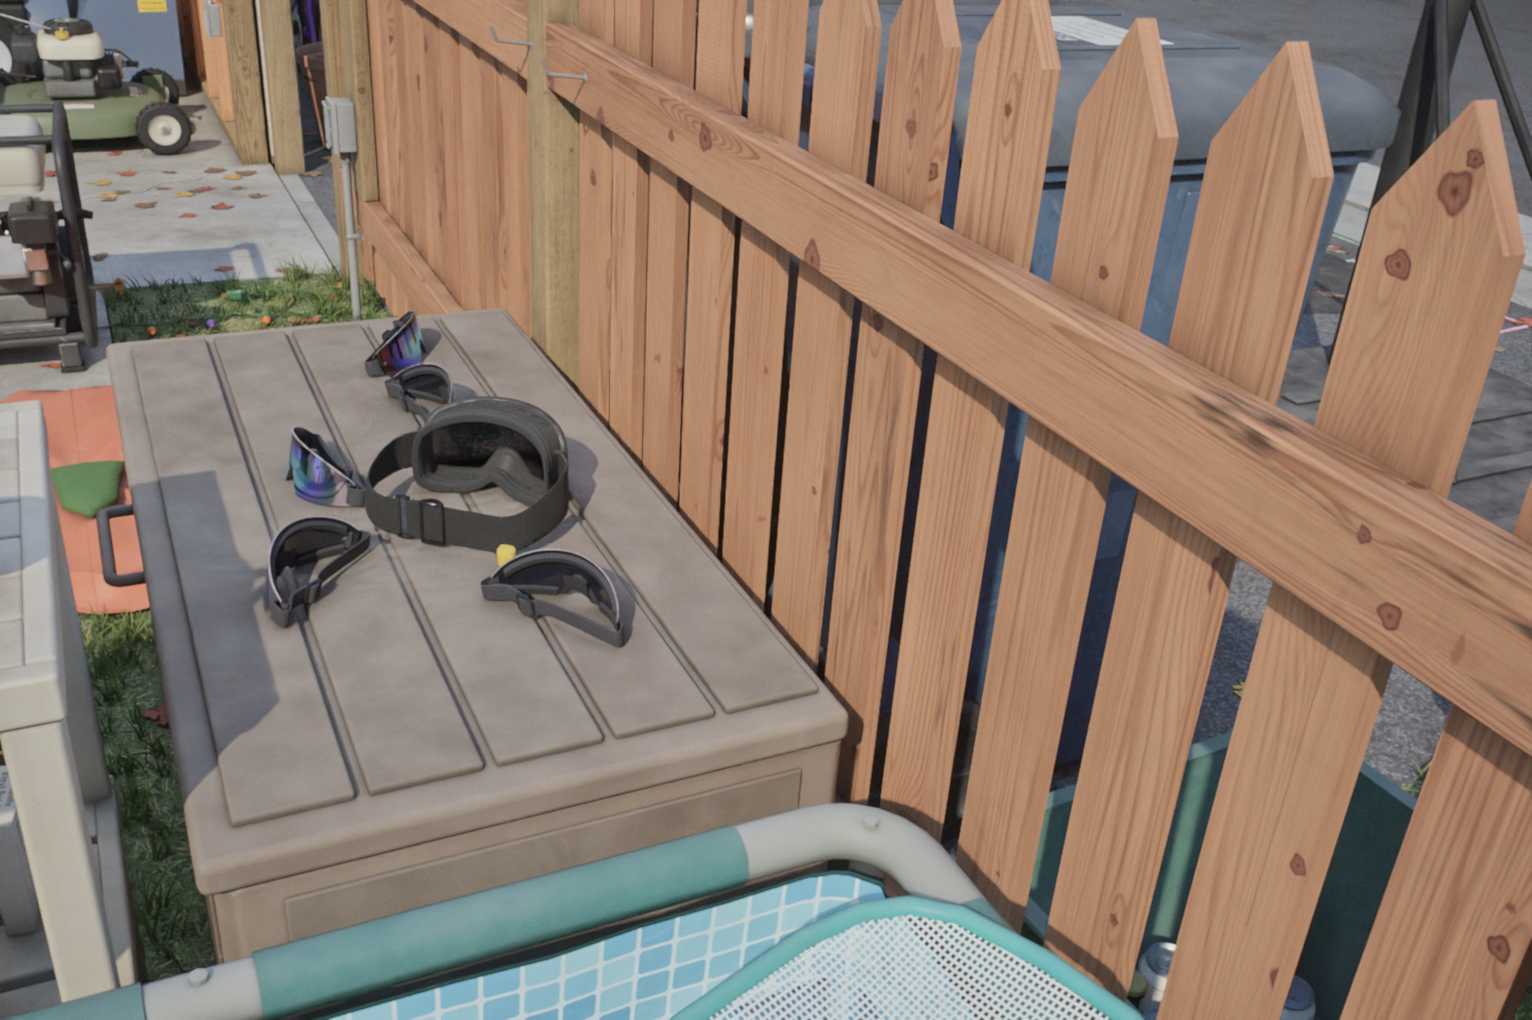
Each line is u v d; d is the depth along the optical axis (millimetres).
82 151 4859
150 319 3541
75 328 3418
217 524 1527
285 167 4762
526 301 2432
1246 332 901
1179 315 955
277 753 1191
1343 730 877
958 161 1475
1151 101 949
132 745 2063
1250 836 968
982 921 996
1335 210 1721
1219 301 919
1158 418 934
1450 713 802
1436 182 759
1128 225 988
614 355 2028
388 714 1249
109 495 2573
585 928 1027
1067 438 1026
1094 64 1577
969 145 1149
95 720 1467
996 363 1094
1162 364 935
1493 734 778
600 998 1056
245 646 1327
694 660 1356
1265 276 880
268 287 3707
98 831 1466
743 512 1685
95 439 2813
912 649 1362
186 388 1835
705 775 1279
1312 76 842
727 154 1485
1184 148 1541
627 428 2024
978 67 1122
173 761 2037
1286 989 980
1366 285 811
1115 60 975
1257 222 879
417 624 1380
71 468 2649
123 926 1352
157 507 1568
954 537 1262
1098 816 1126
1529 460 2860
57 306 3125
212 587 1415
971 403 1204
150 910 1769
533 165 2113
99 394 2996
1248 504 870
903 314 1209
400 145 3184
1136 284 998
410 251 3110
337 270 3918
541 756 1222
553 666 1331
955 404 1227
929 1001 1052
